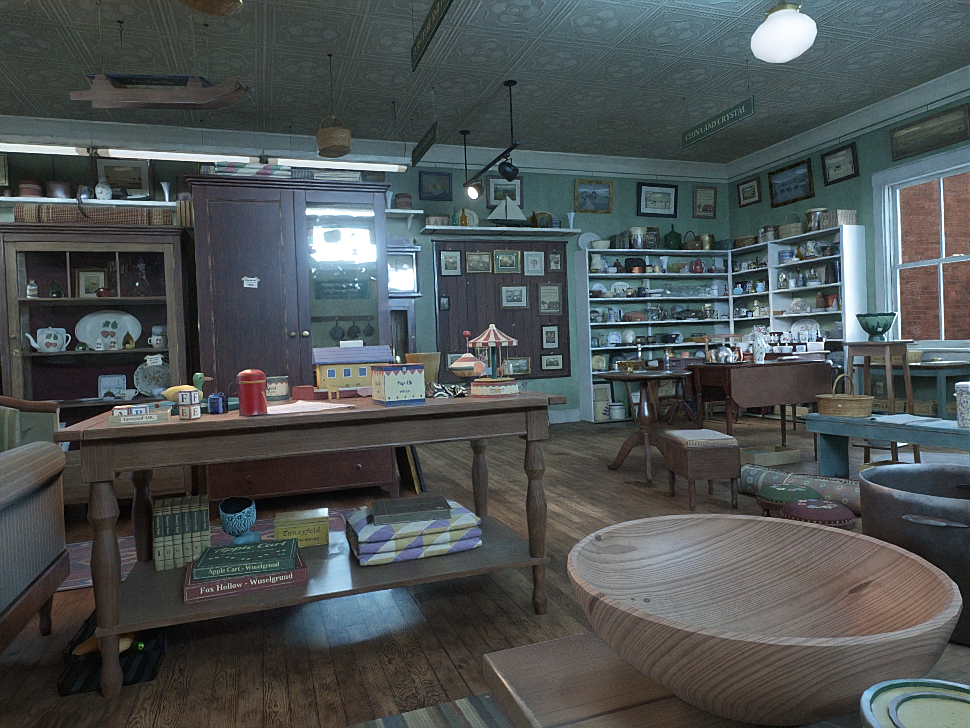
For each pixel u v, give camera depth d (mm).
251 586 1983
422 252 6863
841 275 6321
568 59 4873
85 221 3700
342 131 4517
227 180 3660
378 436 2004
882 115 6117
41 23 4051
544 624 2131
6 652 2083
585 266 7215
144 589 2050
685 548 746
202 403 2411
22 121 5585
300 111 5709
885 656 441
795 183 7124
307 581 2063
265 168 3790
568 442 5939
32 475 1883
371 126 6167
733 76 5319
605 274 7270
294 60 4706
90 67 4687
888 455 4708
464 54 4720
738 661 453
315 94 5345
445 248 6932
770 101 5928
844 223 6381
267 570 2006
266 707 1698
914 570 589
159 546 2225
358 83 5158
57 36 4221
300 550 2388
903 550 610
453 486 4276
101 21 4056
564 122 6273
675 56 4896
